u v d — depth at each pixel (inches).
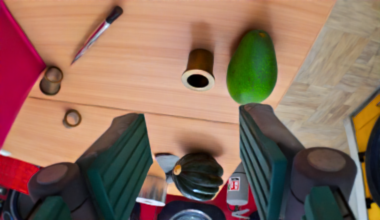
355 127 57.25
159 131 18.07
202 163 18.16
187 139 18.61
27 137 26.51
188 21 8.83
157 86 12.97
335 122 65.34
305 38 8.47
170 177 25.60
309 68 48.31
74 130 20.93
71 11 8.85
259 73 8.16
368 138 48.09
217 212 84.87
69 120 19.05
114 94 14.32
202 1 7.92
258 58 8.00
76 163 2.20
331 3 6.80
